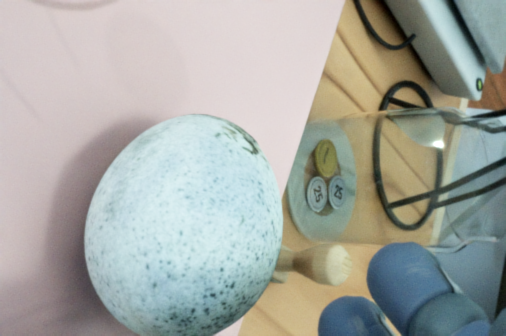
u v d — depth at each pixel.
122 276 0.136
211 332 0.144
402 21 0.591
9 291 0.145
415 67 0.641
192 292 0.134
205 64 0.193
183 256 0.133
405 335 0.129
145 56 0.175
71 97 0.158
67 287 0.156
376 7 0.584
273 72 0.217
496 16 0.633
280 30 0.220
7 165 0.145
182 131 0.148
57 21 0.155
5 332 0.144
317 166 0.501
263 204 0.144
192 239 0.134
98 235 0.140
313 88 0.234
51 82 0.153
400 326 0.128
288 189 0.476
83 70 0.160
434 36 0.588
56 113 0.154
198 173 0.139
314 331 0.506
